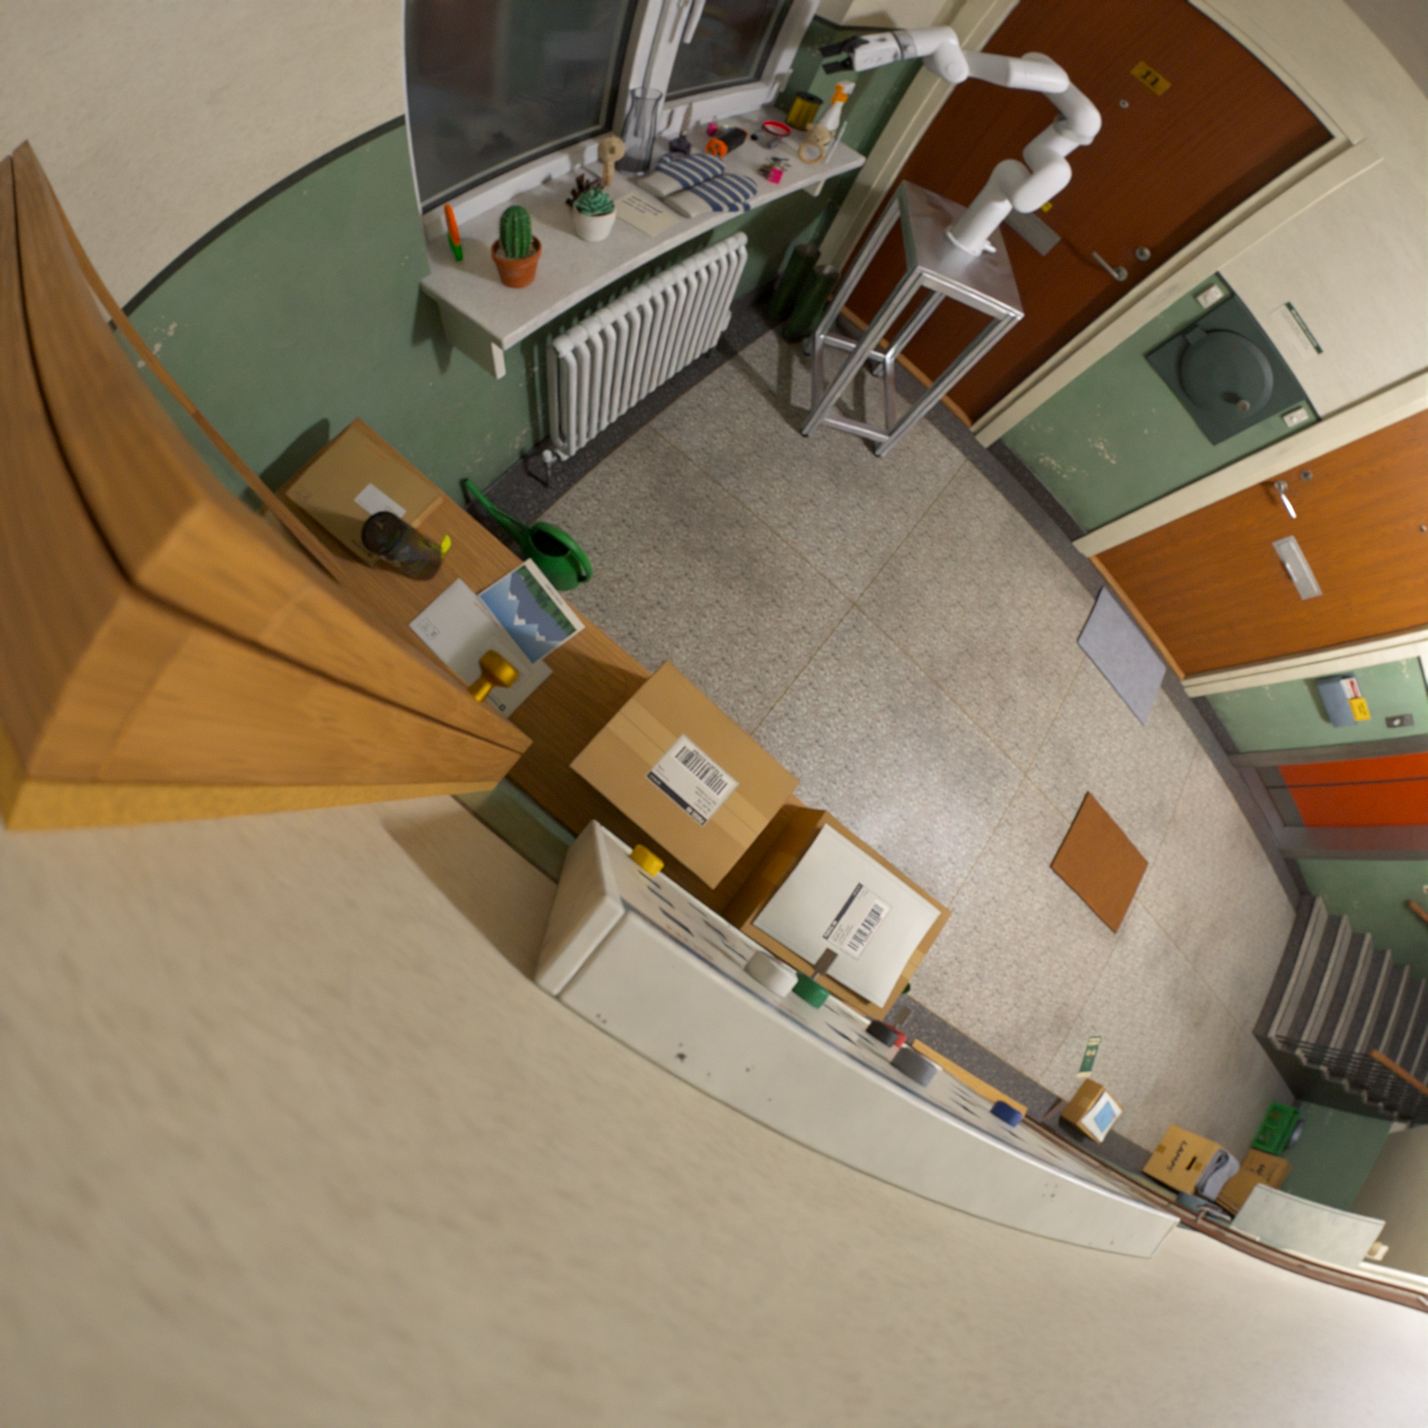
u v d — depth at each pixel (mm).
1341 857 2270
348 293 647
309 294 582
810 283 1739
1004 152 1193
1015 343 1811
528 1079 130
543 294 814
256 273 468
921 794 1959
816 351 1929
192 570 64
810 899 774
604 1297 68
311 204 449
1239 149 651
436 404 1082
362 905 146
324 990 98
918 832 1938
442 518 816
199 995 64
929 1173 229
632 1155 127
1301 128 396
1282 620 1815
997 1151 241
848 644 1950
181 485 57
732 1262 101
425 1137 81
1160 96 678
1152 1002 2217
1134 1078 2146
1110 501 2053
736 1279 94
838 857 793
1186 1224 623
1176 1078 2246
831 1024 359
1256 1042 2528
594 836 429
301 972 96
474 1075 114
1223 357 1237
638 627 1755
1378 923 2253
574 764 679
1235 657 2152
